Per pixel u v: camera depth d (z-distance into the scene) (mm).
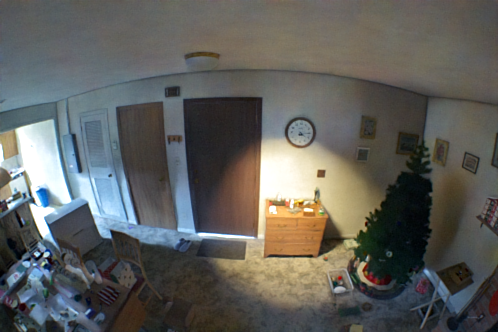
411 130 2216
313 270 2301
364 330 1333
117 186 2917
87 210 2306
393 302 1559
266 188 2700
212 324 1576
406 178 1645
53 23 348
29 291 697
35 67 648
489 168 959
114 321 864
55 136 2622
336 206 2707
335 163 2499
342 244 2748
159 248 2645
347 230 2833
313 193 2668
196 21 754
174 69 1976
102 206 3137
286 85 2235
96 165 2856
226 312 1734
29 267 924
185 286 2037
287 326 1554
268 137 2468
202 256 2569
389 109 2172
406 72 1215
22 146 2965
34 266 970
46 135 2762
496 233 699
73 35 531
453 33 342
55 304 750
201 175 2718
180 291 1954
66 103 2460
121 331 887
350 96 2191
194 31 888
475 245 1027
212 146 2567
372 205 2656
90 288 993
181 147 2607
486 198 982
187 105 2411
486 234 892
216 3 587
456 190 1510
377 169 2466
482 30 183
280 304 1833
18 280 694
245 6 623
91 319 790
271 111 2358
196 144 2576
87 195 3100
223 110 2401
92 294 994
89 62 1029
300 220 2309
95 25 533
